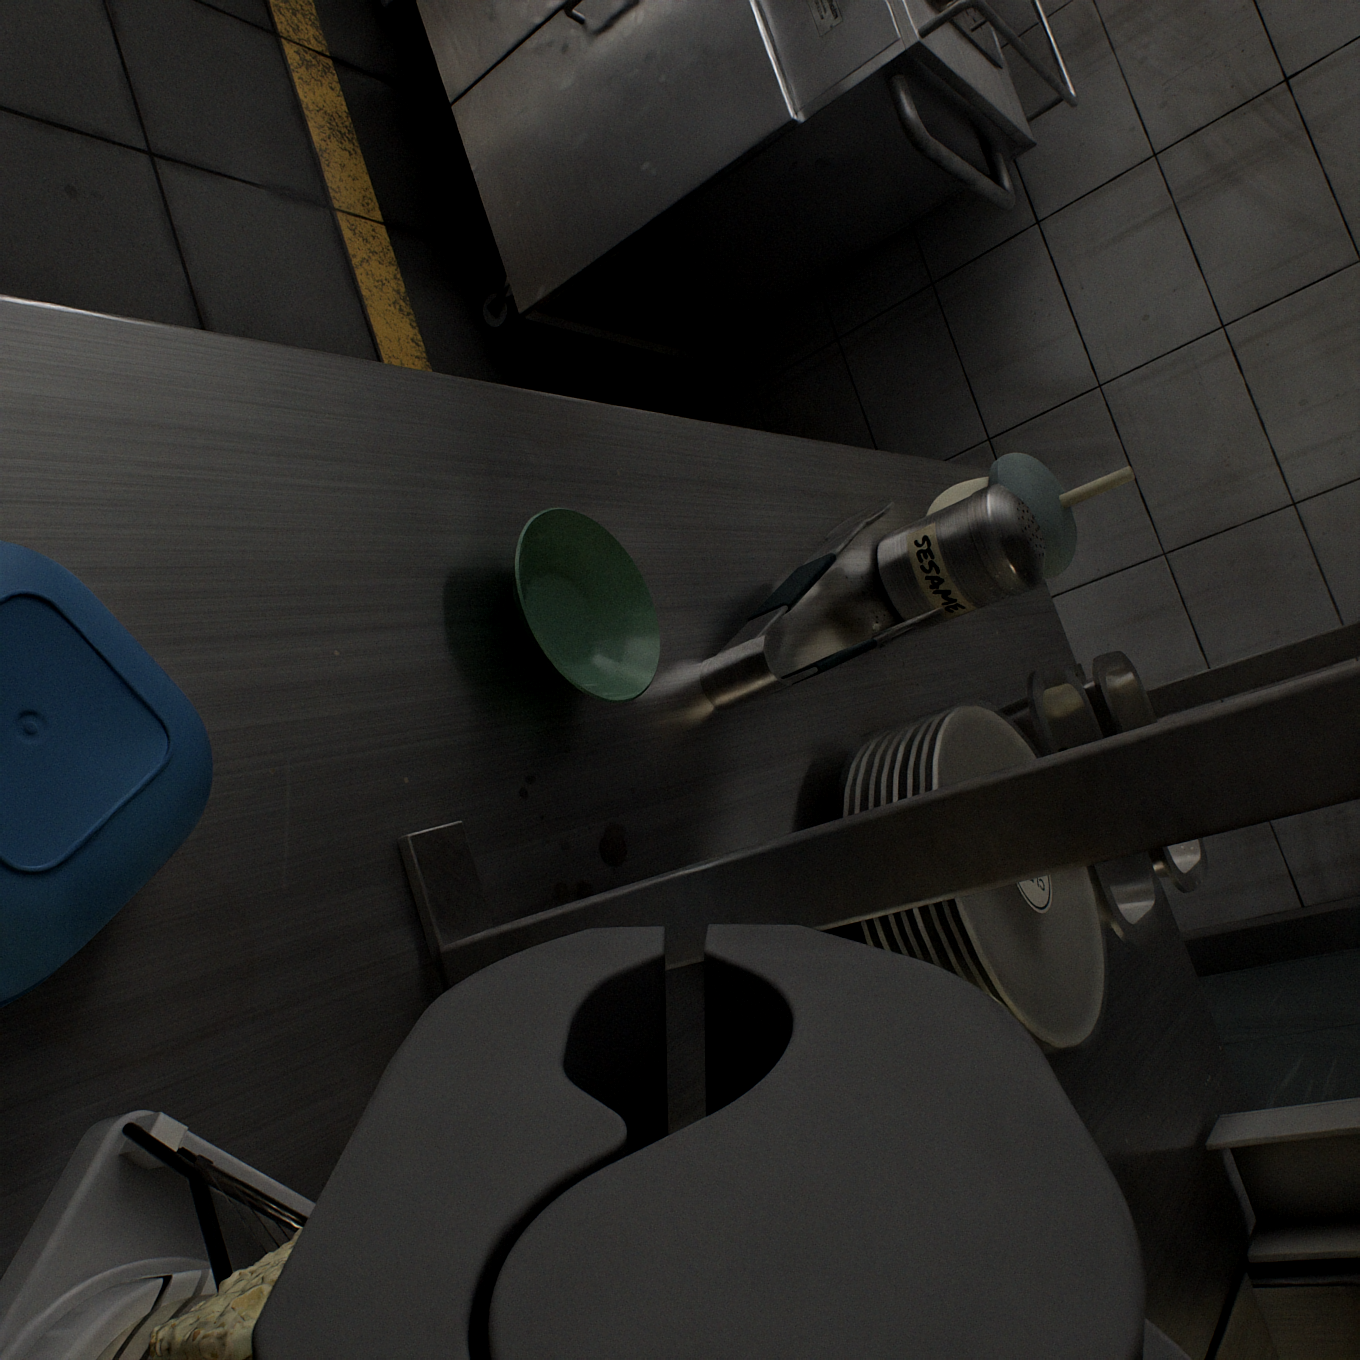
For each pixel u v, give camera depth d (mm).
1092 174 2014
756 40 1677
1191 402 1958
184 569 366
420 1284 85
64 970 301
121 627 300
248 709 367
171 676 351
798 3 1660
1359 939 1825
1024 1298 82
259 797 360
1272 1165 894
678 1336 79
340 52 2043
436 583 449
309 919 360
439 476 470
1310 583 1886
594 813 476
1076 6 2007
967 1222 91
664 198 1779
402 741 410
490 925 406
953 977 140
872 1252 87
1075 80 2017
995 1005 130
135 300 1543
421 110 2171
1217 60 1899
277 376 422
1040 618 997
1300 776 246
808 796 610
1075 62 2015
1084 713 797
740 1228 90
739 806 558
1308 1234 863
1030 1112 107
